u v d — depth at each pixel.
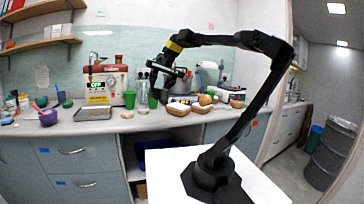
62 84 0.801
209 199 0.319
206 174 0.338
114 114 0.665
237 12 1.287
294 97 1.560
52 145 0.421
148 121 0.626
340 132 0.773
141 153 0.947
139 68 1.038
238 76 1.438
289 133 1.590
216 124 0.806
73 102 0.784
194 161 0.485
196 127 0.847
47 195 0.432
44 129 0.391
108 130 0.517
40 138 0.383
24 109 0.514
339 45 1.209
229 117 0.808
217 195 0.289
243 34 0.220
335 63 1.397
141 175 0.737
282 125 1.334
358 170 0.301
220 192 0.298
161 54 0.508
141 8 0.899
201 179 0.348
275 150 1.489
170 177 0.407
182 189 0.361
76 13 0.678
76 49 0.779
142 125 0.586
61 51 0.721
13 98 0.456
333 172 0.781
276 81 0.217
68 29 0.602
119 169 0.614
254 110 0.259
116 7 0.811
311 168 1.114
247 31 0.213
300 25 1.355
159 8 0.959
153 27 0.994
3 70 0.419
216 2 1.145
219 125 0.821
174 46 0.430
